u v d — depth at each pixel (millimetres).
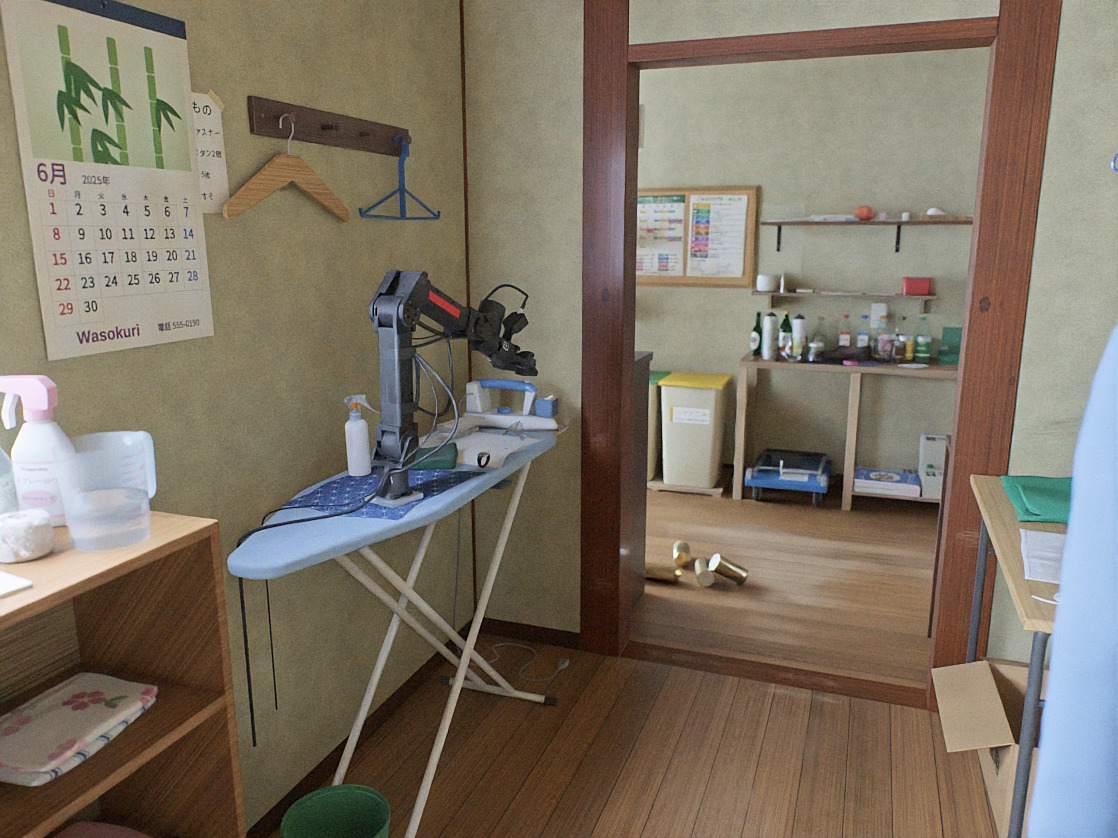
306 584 1966
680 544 3492
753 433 4608
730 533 3812
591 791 2055
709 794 2043
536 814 1974
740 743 2247
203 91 1561
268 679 1862
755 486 4261
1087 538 674
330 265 1963
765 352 4197
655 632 2870
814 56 2251
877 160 4170
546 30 2387
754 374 4543
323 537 1531
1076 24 1966
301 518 1633
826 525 3915
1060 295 2086
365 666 2234
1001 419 2180
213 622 1272
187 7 1511
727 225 4463
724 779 2099
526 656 2709
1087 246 2046
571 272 2504
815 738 2269
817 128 4234
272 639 1864
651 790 2058
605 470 2585
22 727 1158
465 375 2662
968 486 2239
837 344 4407
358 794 1697
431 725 2330
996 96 2042
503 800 2023
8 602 973
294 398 1875
